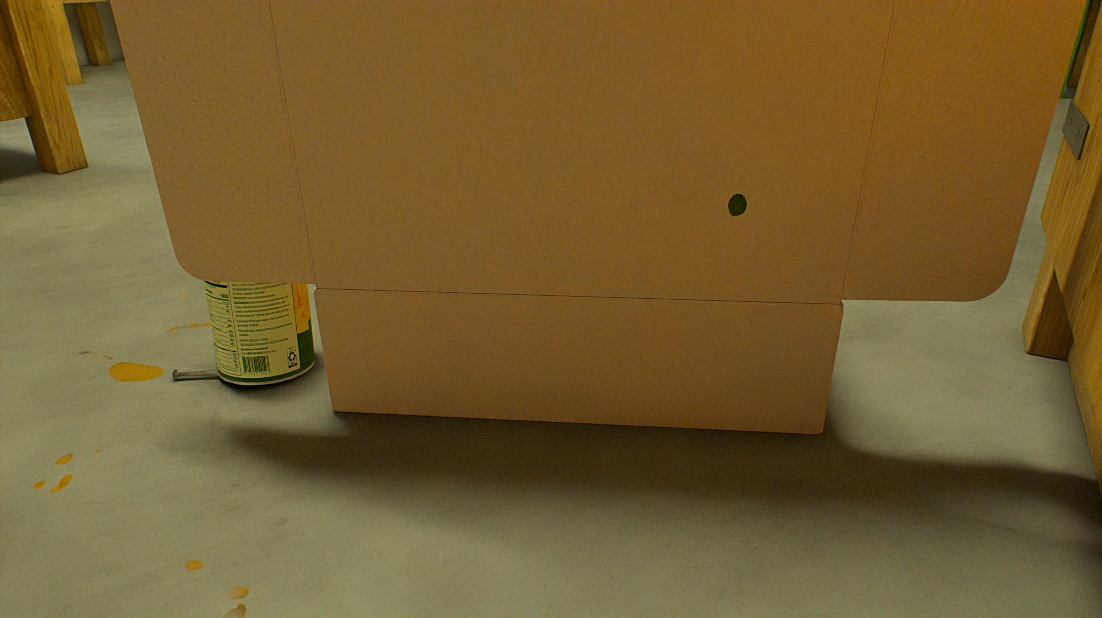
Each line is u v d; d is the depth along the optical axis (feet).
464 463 1.611
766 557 1.349
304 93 1.462
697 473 1.569
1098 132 1.412
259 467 1.609
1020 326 2.153
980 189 1.417
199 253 1.647
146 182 3.681
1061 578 1.294
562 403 1.720
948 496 1.492
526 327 1.643
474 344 1.676
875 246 1.482
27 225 3.108
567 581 1.305
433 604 1.263
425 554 1.368
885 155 1.401
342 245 1.602
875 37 1.312
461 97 1.434
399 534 1.417
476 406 1.748
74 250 2.832
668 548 1.373
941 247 1.474
